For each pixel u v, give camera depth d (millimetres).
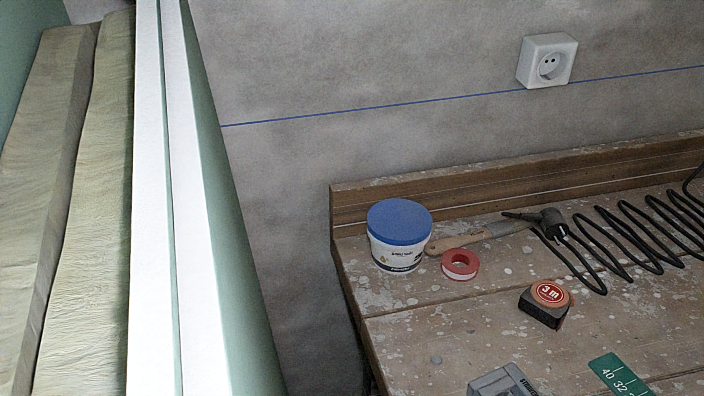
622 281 827
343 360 1121
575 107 892
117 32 423
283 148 800
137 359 158
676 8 832
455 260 851
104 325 215
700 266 853
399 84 787
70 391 195
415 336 746
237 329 226
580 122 913
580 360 721
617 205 961
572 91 872
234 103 741
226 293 213
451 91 816
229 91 729
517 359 721
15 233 272
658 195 983
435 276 829
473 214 931
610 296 804
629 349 736
